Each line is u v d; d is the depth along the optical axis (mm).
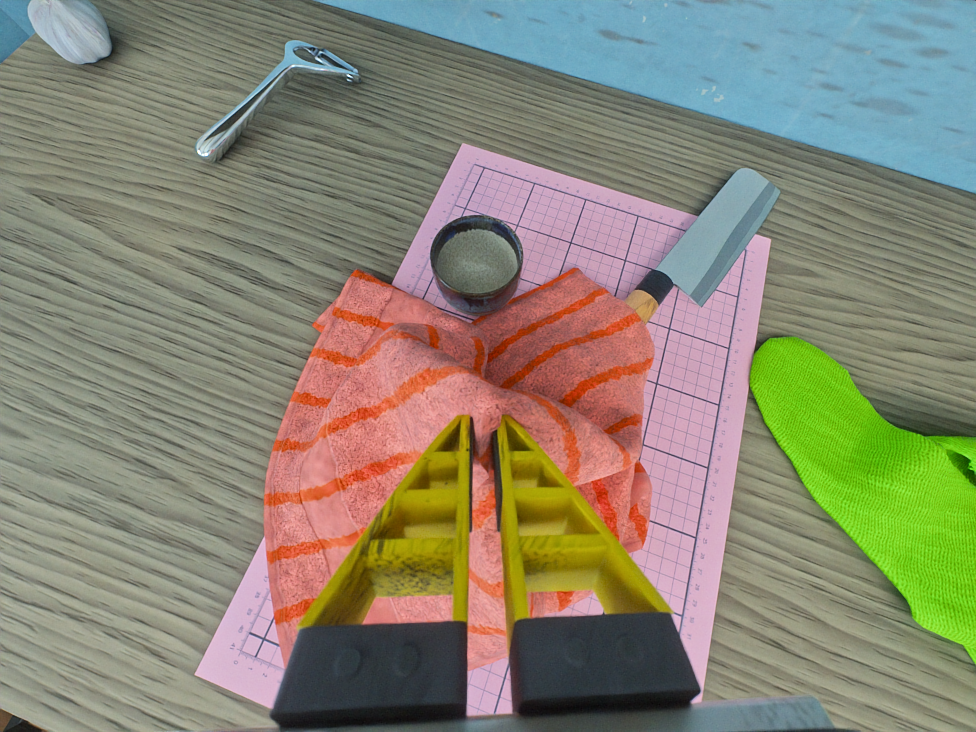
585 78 380
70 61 345
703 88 352
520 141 350
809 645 235
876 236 331
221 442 259
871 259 324
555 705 64
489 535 147
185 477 251
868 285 316
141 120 342
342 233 313
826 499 254
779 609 240
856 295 312
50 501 244
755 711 66
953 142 324
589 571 91
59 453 253
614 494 221
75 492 246
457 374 131
